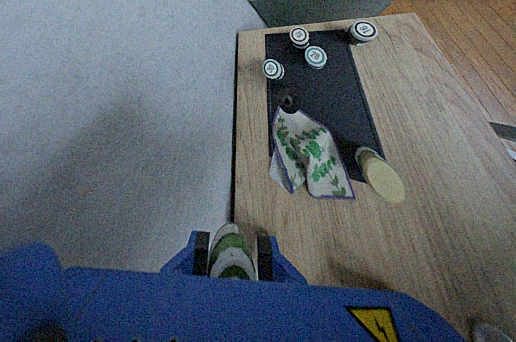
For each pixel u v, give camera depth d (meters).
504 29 0.755
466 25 0.816
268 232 0.216
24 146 0.092
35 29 0.104
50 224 0.095
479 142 0.181
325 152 0.217
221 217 0.234
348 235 0.188
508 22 0.760
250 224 0.227
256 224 0.224
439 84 0.215
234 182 0.282
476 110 0.192
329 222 0.198
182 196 0.180
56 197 0.099
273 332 0.060
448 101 0.205
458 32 0.816
